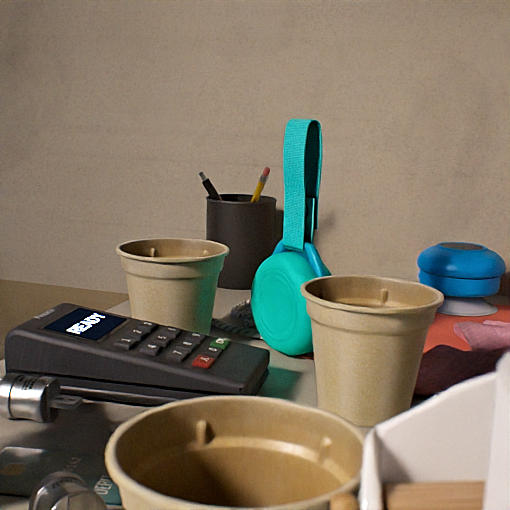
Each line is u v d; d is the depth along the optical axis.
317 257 0.611
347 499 0.211
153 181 1.003
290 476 0.309
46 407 0.488
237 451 0.314
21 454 0.446
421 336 0.493
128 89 0.991
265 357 0.559
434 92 0.870
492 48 0.842
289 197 0.626
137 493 0.238
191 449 0.309
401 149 0.893
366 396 0.493
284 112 0.930
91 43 0.996
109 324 0.567
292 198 0.623
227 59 0.941
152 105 0.984
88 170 1.031
